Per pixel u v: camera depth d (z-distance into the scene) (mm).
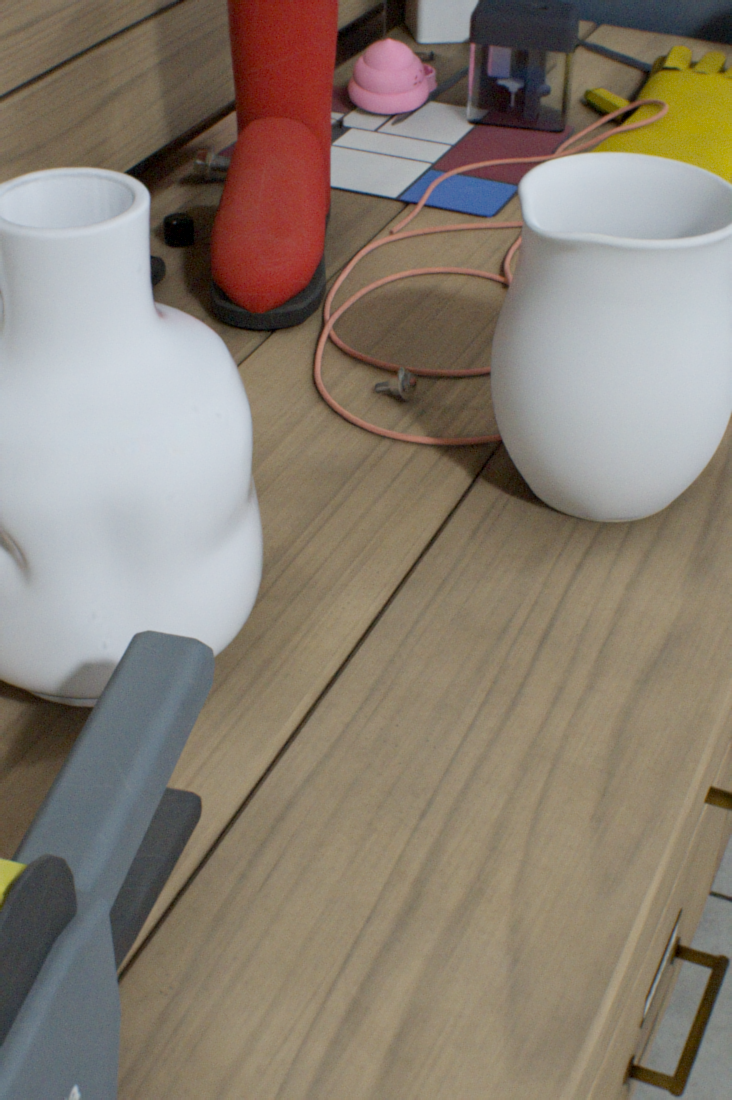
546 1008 528
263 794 610
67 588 588
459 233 1024
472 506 770
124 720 508
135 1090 500
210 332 625
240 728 641
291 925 557
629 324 686
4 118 907
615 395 698
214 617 622
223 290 905
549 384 709
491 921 560
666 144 1087
